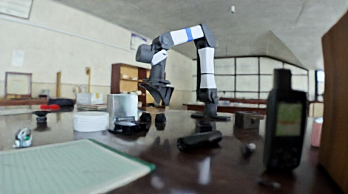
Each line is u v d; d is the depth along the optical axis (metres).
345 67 0.140
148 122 0.637
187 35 0.681
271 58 6.922
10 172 0.143
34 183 0.138
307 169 0.197
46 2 2.475
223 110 3.023
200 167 0.242
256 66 7.318
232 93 7.939
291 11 2.918
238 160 0.264
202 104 3.313
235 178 0.201
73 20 3.100
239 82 7.756
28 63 2.354
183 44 6.289
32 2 2.213
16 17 2.019
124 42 4.579
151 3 3.215
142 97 5.051
